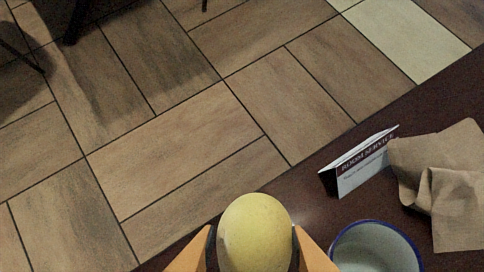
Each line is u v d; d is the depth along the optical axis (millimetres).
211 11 1774
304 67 1606
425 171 476
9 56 1712
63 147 1489
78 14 1745
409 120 562
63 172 1440
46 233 1337
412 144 481
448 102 572
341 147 548
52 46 1726
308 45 1655
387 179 523
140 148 1470
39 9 1836
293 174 533
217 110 1530
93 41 1727
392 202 508
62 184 1418
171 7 1798
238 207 244
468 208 468
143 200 1374
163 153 1455
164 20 1763
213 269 481
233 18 1747
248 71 1609
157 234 1316
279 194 521
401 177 507
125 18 1781
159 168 1428
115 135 1501
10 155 1484
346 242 477
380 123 562
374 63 1594
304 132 1465
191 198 1369
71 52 1705
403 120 563
